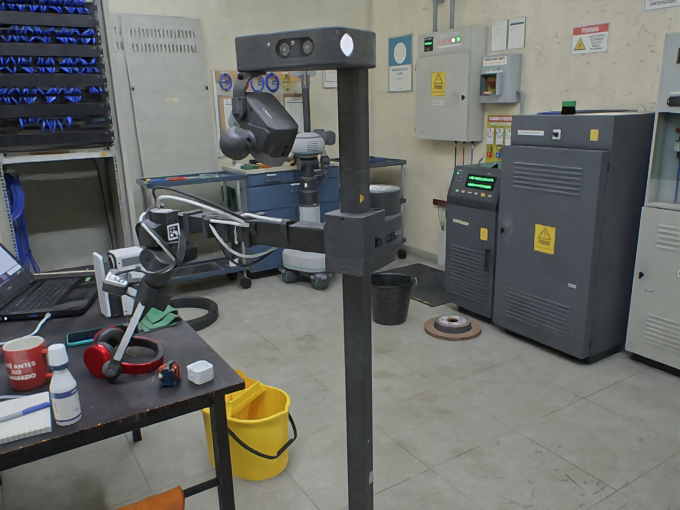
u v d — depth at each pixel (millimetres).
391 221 935
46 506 1932
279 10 4444
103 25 2457
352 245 875
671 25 2836
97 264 1532
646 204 2651
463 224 3350
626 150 2576
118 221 3020
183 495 1203
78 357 1320
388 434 2292
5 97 2307
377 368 2862
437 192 4535
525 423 2342
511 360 2907
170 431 2358
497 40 3771
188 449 2230
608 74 3158
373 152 5190
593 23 3183
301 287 4155
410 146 4726
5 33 2277
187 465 2131
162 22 3986
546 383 2664
